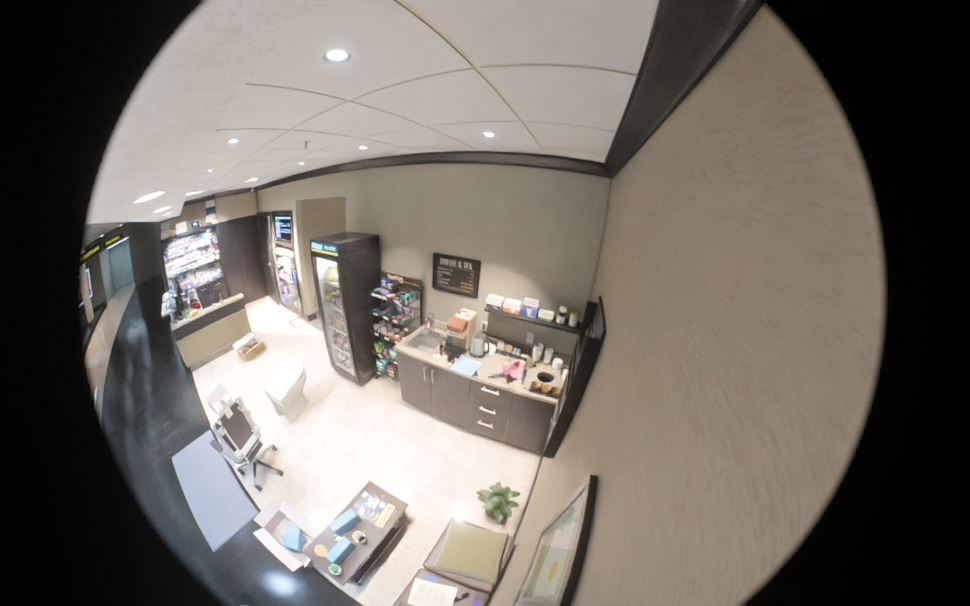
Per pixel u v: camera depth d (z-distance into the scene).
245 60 0.078
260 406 2.216
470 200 2.368
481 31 0.376
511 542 1.165
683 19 0.122
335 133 1.269
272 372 2.851
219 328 2.669
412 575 1.036
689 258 0.359
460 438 2.541
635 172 0.906
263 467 1.500
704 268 0.298
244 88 0.357
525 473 2.149
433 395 2.572
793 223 0.094
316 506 1.390
